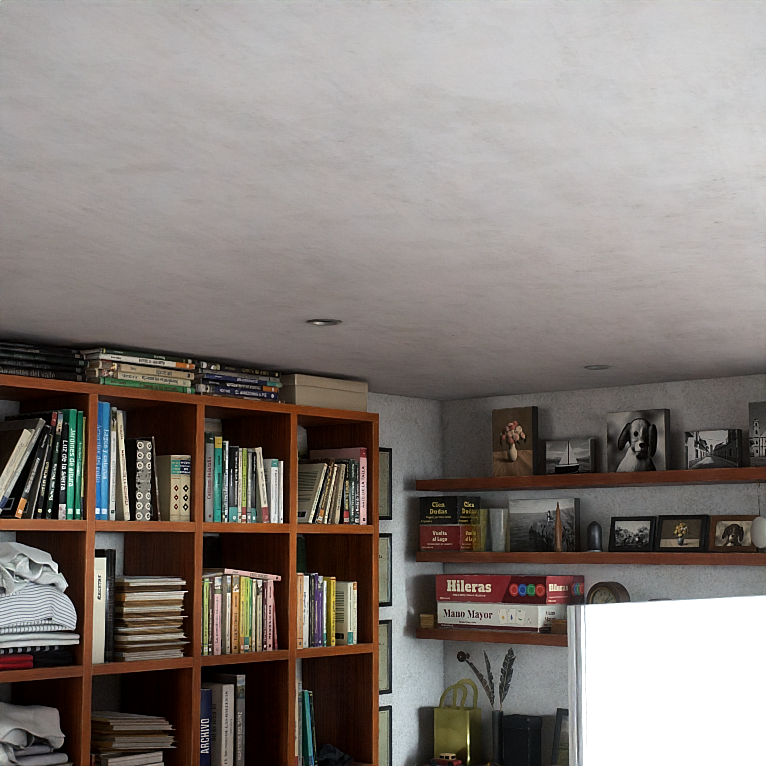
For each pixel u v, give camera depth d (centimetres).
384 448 550.1
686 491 505.9
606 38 166.4
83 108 193.1
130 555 452.1
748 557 459.8
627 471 510.6
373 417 497.8
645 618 232.5
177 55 172.2
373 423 497.6
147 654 418.0
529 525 535.3
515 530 539.6
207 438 441.5
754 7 156.8
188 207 249.6
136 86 183.9
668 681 236.6
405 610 555.4
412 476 564.3
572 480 506.1
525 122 199.4
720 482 482.4
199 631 431.5
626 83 182.6
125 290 330.7
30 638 386.7
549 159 218.5
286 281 319.3
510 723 525.6
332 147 212.0
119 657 412.6
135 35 165.5
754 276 313.1
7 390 398.8
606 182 232.3
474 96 187.9
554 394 546.1
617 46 169.1
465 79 181.0
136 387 421.0
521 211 252.4
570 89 185.0
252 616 451.1
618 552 491.6
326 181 231.7
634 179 230.4
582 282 320.3
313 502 475.5
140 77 180.3
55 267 303.4
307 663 508.6
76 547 405.3
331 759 479.8
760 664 261.9
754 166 222.4
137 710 443.8
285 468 467.0
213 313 363.3
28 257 292.9
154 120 198.6
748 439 492.0
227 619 443.2
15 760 377.6
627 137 206.7
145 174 227.4
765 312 361.3
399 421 560.7
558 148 212.4
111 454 413.4
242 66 176.2
